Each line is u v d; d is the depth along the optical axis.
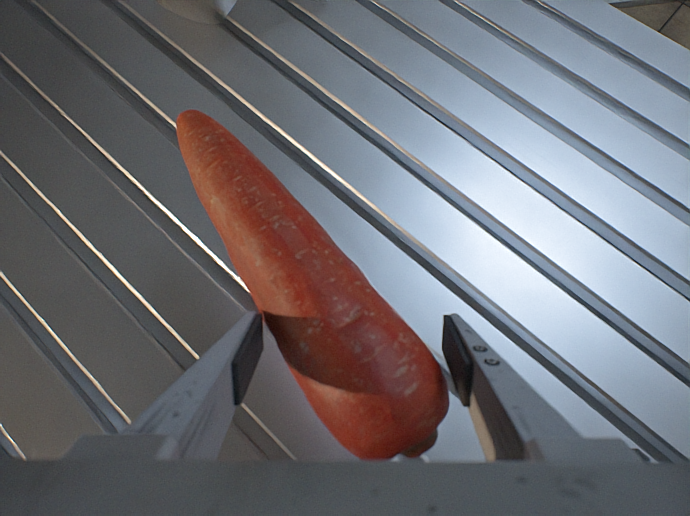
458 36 0.321
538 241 0.263
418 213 0.268
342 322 0.133
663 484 0.058
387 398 0.124
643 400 0.231
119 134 0.283
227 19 0.325
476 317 0.245
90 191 0.268
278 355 0.235
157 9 0.324
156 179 0.272
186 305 0.244
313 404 0.136
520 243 0.266
